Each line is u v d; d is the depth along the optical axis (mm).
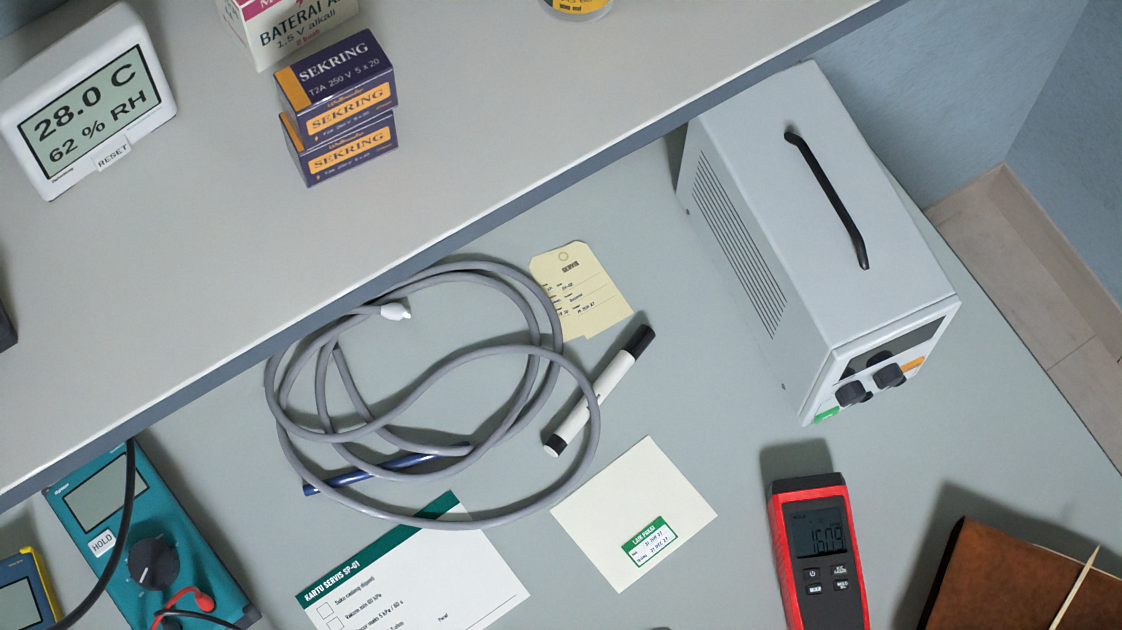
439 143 729
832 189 1058
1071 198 2070
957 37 1621
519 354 1192
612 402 1177
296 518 1136
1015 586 1080
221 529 1132
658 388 1182
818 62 1451
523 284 1212
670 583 1120
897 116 1730
